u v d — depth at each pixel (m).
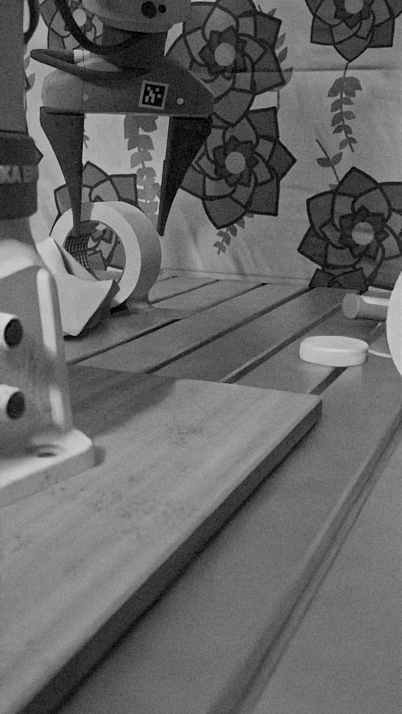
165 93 0.706
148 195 1.037
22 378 0.348
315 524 0.336
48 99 0.685
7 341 0.323
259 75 0.952
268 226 0.986
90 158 1.057
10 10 0.334
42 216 1.102
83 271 0.720
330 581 0.291
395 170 0.916
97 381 0.493
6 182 0.335
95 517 0.306
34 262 0.345
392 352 0.461
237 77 0.962
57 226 0.796
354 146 0.928
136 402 0.452
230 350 0.642
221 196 1.000
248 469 0.358
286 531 0.330
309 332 0.716
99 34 1.016
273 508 0.351
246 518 0.341
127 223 0.765
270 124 0.959
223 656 0.246
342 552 0.313
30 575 0.263
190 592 0.282
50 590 0.254
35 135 1.080
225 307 0.829
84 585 0.258
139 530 0.296
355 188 0.937
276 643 0.274
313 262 0.974
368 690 0.231
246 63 0.954
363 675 0.238
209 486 0.338
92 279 0.728
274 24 0.933
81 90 0.686
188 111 0.721
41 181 1.092
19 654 0.221
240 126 0.973
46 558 0.274
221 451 0.379
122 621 0.252
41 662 0.218
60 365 0.361
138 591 0.260
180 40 0.979
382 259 0.943
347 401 0.511
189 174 1.010
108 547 0.283
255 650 0.253
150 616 0.266
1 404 0.326
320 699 0.227
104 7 0.638
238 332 0.710
